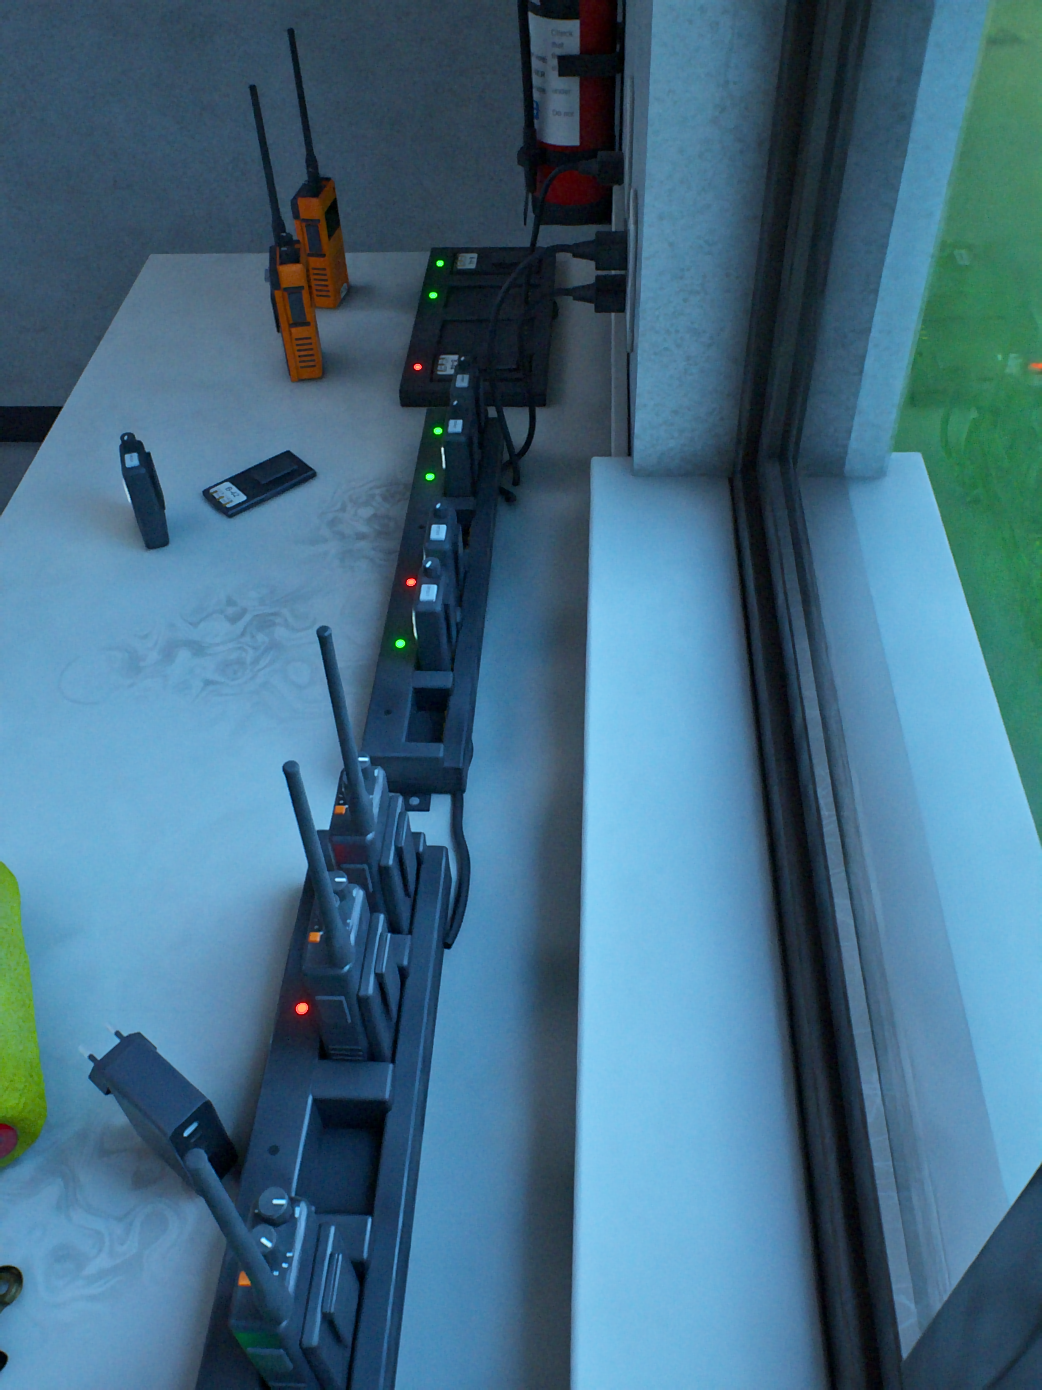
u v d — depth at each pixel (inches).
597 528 36.70
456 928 31.16
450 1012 30.02
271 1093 26.37
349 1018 25.56
